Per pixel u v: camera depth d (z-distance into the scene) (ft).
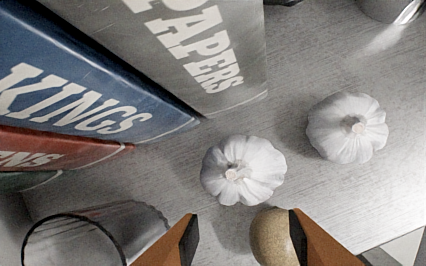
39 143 0.533
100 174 0.932
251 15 0.366
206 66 0.465
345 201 0.829
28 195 0.959
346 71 0.867
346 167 0.839
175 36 0.341
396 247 3.408
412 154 0.817
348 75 0.865
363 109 0.715
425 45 0.842
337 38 0.881
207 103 0.690
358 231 0.815
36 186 0.866
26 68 0.289
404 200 0.806
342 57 0.873
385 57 0.856
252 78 0.627
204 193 0.884
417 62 0.841
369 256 2.831
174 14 0.297
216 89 0.602
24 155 0.548
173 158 0.907
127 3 0.254
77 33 0.338
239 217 0.863
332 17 0.889
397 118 0.833
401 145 0.824
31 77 0.307
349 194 0.830
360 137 0.702
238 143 0.764
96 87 0.400
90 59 0.341
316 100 0.870
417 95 0.832
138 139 0.782
